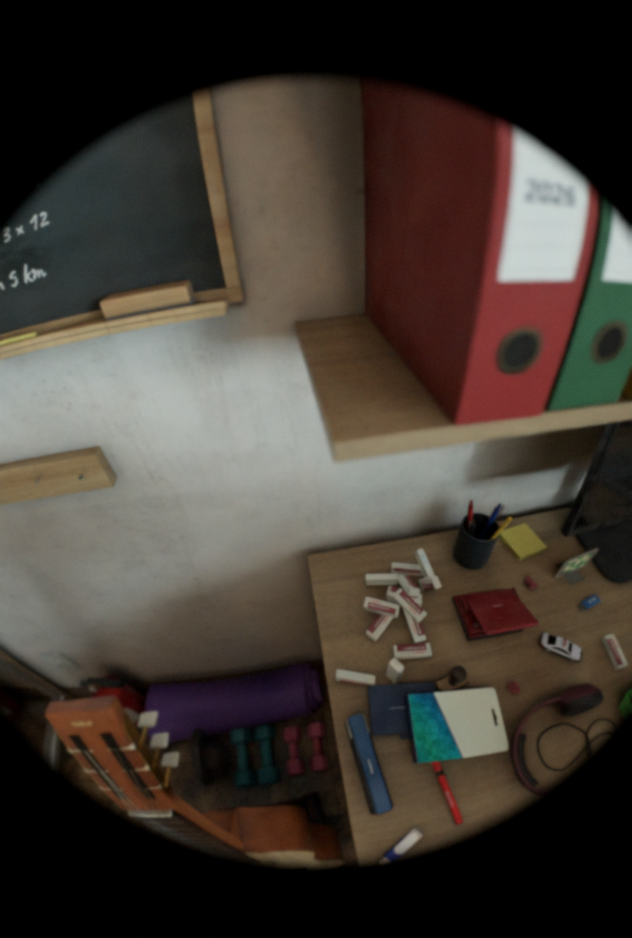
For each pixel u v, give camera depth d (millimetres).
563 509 808
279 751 1058
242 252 401
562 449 704
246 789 973
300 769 979
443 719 479
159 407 516
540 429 264
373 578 690
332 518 736
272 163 344
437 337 254
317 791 962
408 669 574
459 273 206
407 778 451
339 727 514
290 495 674
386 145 273
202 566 779
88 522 644
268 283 428
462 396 232
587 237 170
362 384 309
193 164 325
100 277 381
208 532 709
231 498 657
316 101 307
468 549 677
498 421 253
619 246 177
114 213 341
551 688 519
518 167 145
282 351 489
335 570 737
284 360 498
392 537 811
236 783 946
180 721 1063
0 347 356
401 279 306
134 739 289
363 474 666
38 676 1036
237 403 531
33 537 649
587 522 569
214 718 1061
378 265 365
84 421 509
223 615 932
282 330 470
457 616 638
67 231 340
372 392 296
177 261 386
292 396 537
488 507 792
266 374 507
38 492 551
